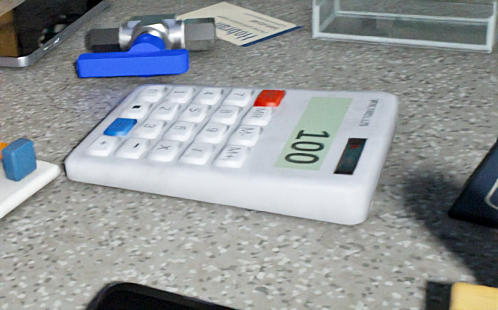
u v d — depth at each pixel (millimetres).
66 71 531
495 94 428
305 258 319
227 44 540
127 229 351
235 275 314
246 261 321
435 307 286
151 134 397
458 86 441
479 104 420
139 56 487
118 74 493
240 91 426
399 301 291
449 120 408
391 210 342
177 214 357
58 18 609
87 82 510
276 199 343
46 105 484
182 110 422
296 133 376
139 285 299
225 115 402
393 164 375
